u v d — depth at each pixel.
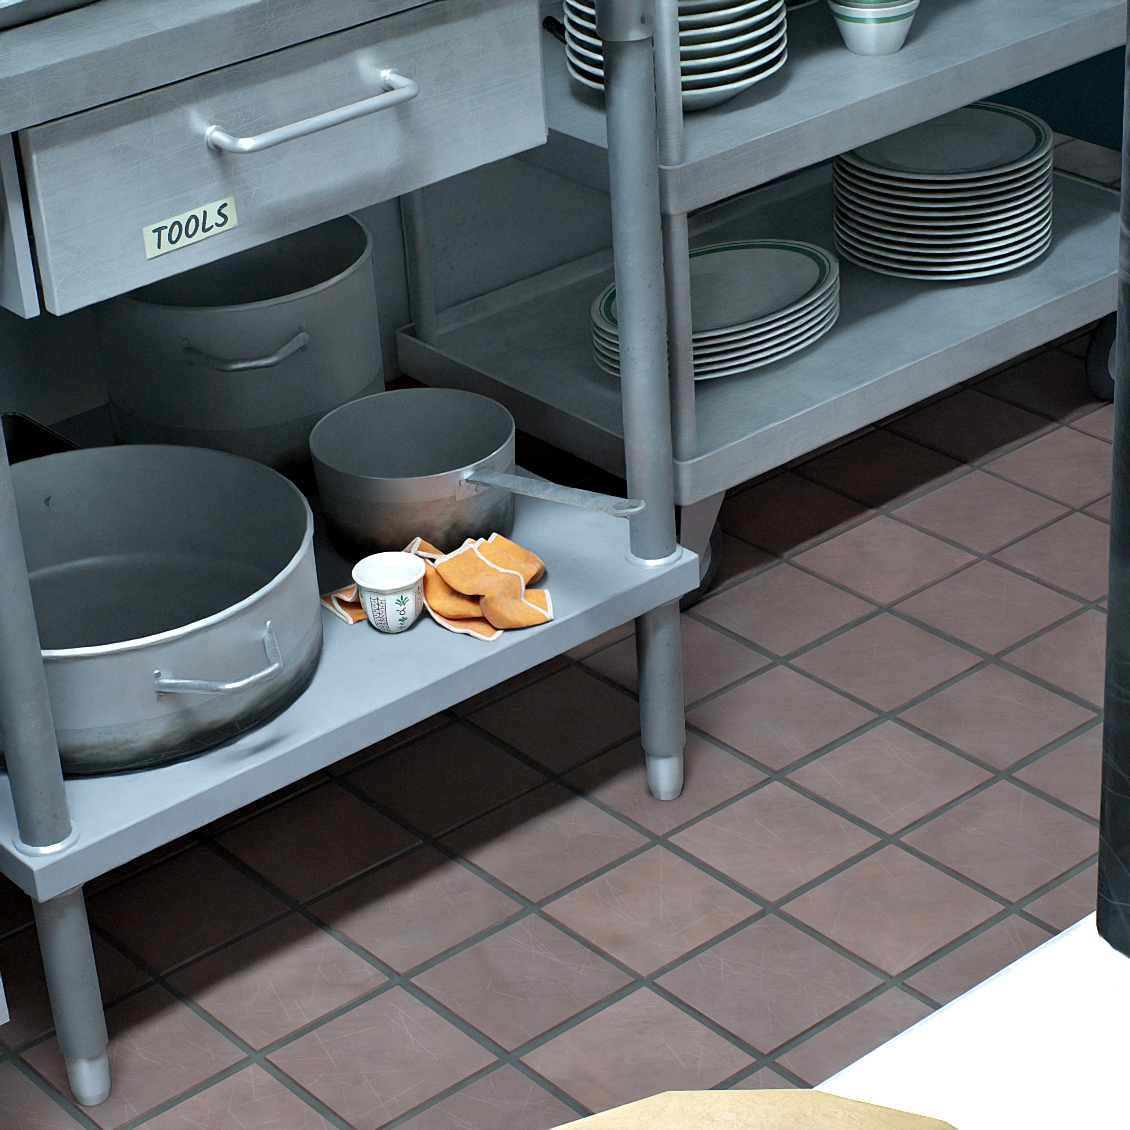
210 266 2.909
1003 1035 0.307
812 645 2.986
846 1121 0.227
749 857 2.654
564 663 2.980
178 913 2.630
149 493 2.633
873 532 3.187
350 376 2.747
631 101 2.400
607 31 2.372
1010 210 3.266
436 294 3.316
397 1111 2.366
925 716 2.848
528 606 2.534
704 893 2.608
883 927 2.547
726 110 2.944
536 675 2.962
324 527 2.717
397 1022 2.470
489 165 3.301
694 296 3.178
